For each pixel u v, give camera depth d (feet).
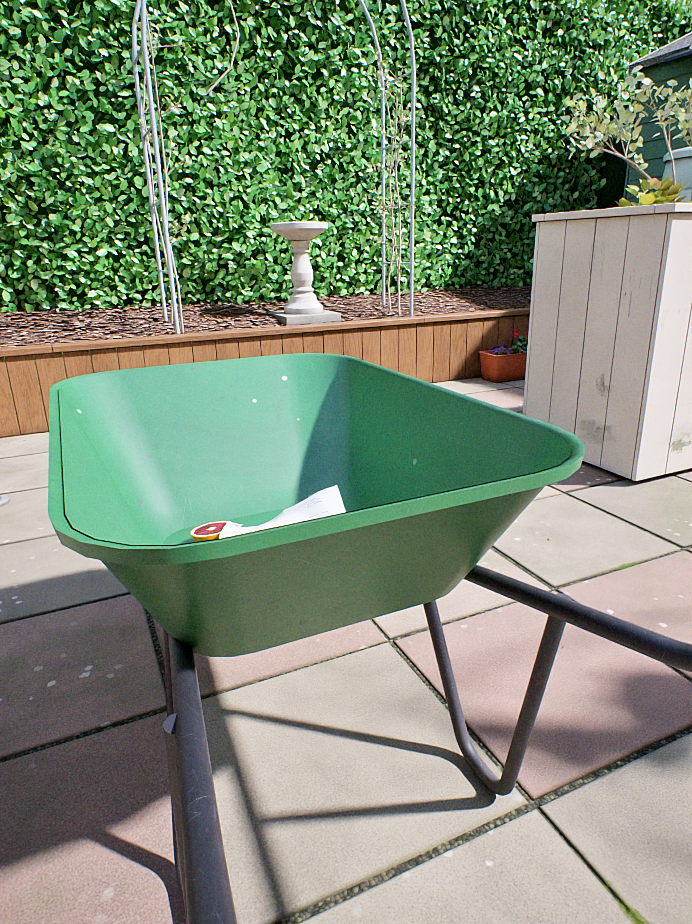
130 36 11.148
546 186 15.845
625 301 6.603
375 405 3.861
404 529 2.048
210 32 11.547
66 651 4.274
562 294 7.416
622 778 3.159
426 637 4.336
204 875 1.181
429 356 12.150
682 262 6.185
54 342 9.894
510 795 3.078
